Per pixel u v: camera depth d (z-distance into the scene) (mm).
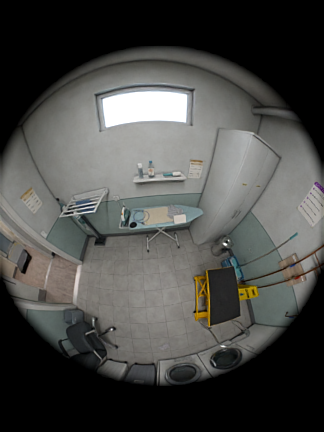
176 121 643
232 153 596
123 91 325
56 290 810
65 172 734
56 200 964
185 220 1083
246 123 482
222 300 620
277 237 578
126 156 829
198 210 1279
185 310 956
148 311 963
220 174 855
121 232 1881
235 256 1302
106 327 650
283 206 491
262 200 820
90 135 553
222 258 1535
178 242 1863
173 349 450
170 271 1455
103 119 508
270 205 693
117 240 1885
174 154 881
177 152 865
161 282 1320
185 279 1338
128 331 674
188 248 1759
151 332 696
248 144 393
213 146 802
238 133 431
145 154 848
